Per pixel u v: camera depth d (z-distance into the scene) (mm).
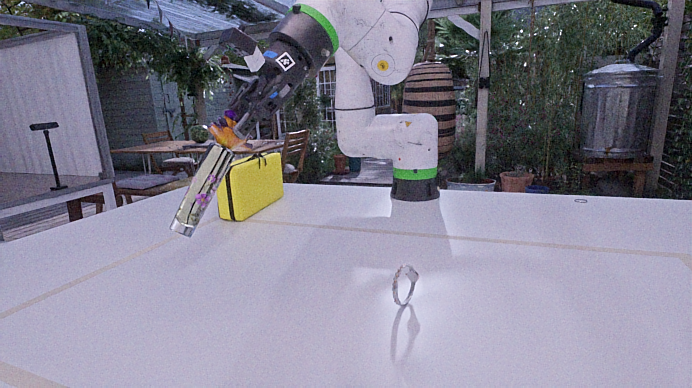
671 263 674
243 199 1040
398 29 681
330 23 625
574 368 436
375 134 1145
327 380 440
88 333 555
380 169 5720
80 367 482
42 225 4159
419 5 840
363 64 711
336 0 628
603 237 808
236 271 739
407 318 555
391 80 713
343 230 936
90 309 623
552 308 559
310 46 613
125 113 7174
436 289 632
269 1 4130
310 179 5509
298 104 5027
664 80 3681
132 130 7222
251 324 560
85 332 558
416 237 866
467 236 855
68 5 3994
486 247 790
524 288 620
